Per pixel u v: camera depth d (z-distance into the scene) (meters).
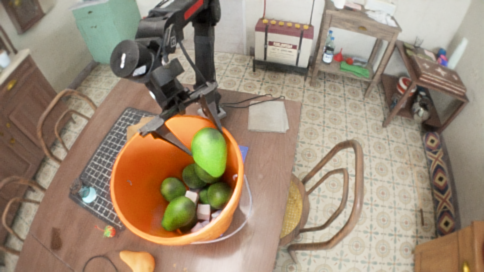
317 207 1.341
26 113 1.211
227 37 2.547
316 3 1.635
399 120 1.744
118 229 0.563
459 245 0.665
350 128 1.702
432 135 1.461
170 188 0.510
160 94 0.353
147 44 0.322
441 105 1.557
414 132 1.661
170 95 0.351
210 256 0.532
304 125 1.729
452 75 1.205
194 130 0.478
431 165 1.369
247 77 2.081
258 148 0.727
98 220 0.578
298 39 1.719
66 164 0.696
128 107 0.853
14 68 1.003
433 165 1.345
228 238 0.561
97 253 0.517
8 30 1.071
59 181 0.652
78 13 1.723
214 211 0.598
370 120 1.748
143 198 0.461
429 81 1.218
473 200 0.970
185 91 0.357
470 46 1.108
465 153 1.159
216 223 0.323
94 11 1.688
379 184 1.404
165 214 0.462
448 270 0.676
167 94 0.349
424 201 1.290
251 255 0.532
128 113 0.833
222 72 2.137
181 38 0.405
